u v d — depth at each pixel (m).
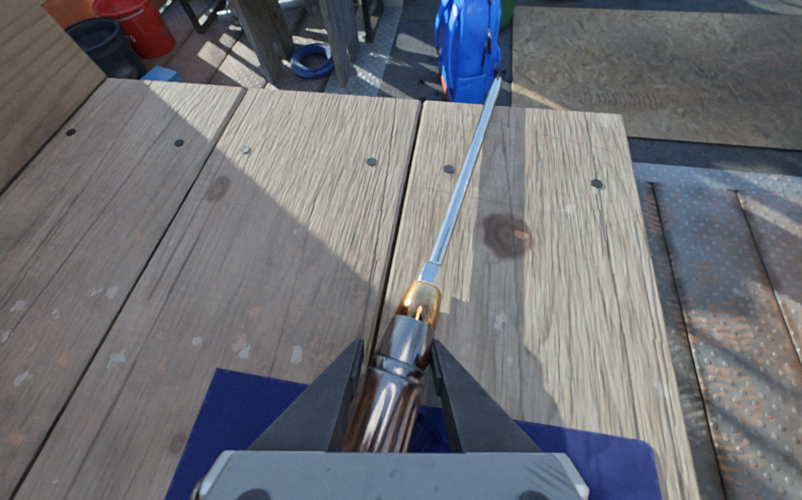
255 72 1.667
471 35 1.149
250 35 1.410
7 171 0.231
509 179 0.215
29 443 0.156
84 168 0.239
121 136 0.253
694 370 0.922
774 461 0.815
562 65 1.558
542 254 0.189
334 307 0.180
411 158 0.243
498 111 0.245
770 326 0.966
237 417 0.156
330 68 1.598
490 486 0.056
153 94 0.275
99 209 0.220
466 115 0.245
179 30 1.889
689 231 1.125
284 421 0.097
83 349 0.176
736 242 1.097
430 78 1.577
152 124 0.258
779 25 1.620
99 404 0.162
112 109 0.269
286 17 1.898
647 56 1.559
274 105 0.261
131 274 0.196
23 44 0.231
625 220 0.196
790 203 1.157
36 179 0.236
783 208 1.149
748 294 1.013
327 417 0.099
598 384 0.155
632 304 0.172
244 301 0.184
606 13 1.742
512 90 1.493
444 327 0.172
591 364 0.160
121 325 0.181
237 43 1.797
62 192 0.229
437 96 1.514
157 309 0.184
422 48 1.693
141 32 1.642
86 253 0.204
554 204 0.204
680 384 0.906
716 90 1.428
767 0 1.740
